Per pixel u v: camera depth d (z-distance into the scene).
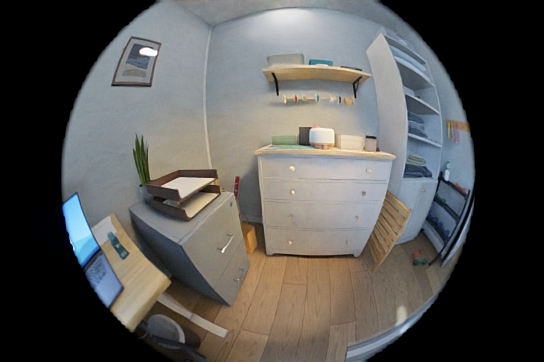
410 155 0.542
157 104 0.607
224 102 1.114
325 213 0.750
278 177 0.748
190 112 0.974
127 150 0.447
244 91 1.038
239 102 1.085
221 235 0.532
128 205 0.456
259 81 0.976
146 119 0.551
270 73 0.784
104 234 0.156
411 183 0.534
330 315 0.397
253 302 0.574
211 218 0.470
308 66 0.656
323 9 0.406
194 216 0.452
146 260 0.172
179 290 0.551
